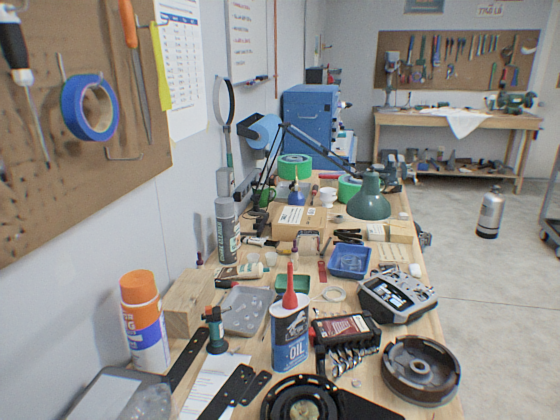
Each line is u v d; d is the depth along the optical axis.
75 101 0.599
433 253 3.187
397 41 4.591
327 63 4.868
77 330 0.760
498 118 4.132
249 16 1.670
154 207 1.019
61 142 0.652
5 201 0.555
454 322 2.384
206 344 0.970
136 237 0.945
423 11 4.438
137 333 0.817
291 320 0.838
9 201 0.561
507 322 2.380
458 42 4.422
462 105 4.738
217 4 1.338
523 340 2.232
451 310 2.493
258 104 1.959
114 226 0.855
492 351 2.153
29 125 0.586
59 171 0.652
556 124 4.688
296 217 1.521
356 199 1.236
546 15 4.216
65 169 0.665
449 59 4.553
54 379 0.707
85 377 0.793
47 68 0.611
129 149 0.847
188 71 1.156
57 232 0.658
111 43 0.760
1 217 0.550
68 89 0.601
